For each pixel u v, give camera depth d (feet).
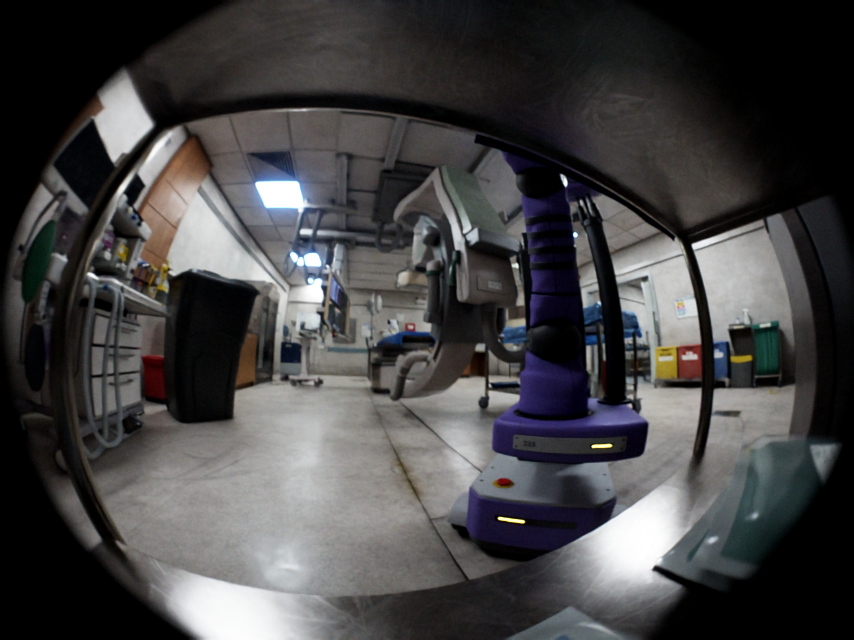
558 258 1.320
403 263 17.301
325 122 4.989
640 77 0.211
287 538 1.314
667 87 0.196
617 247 12.503
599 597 0.174
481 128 0.539
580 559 0.334
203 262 7.415
